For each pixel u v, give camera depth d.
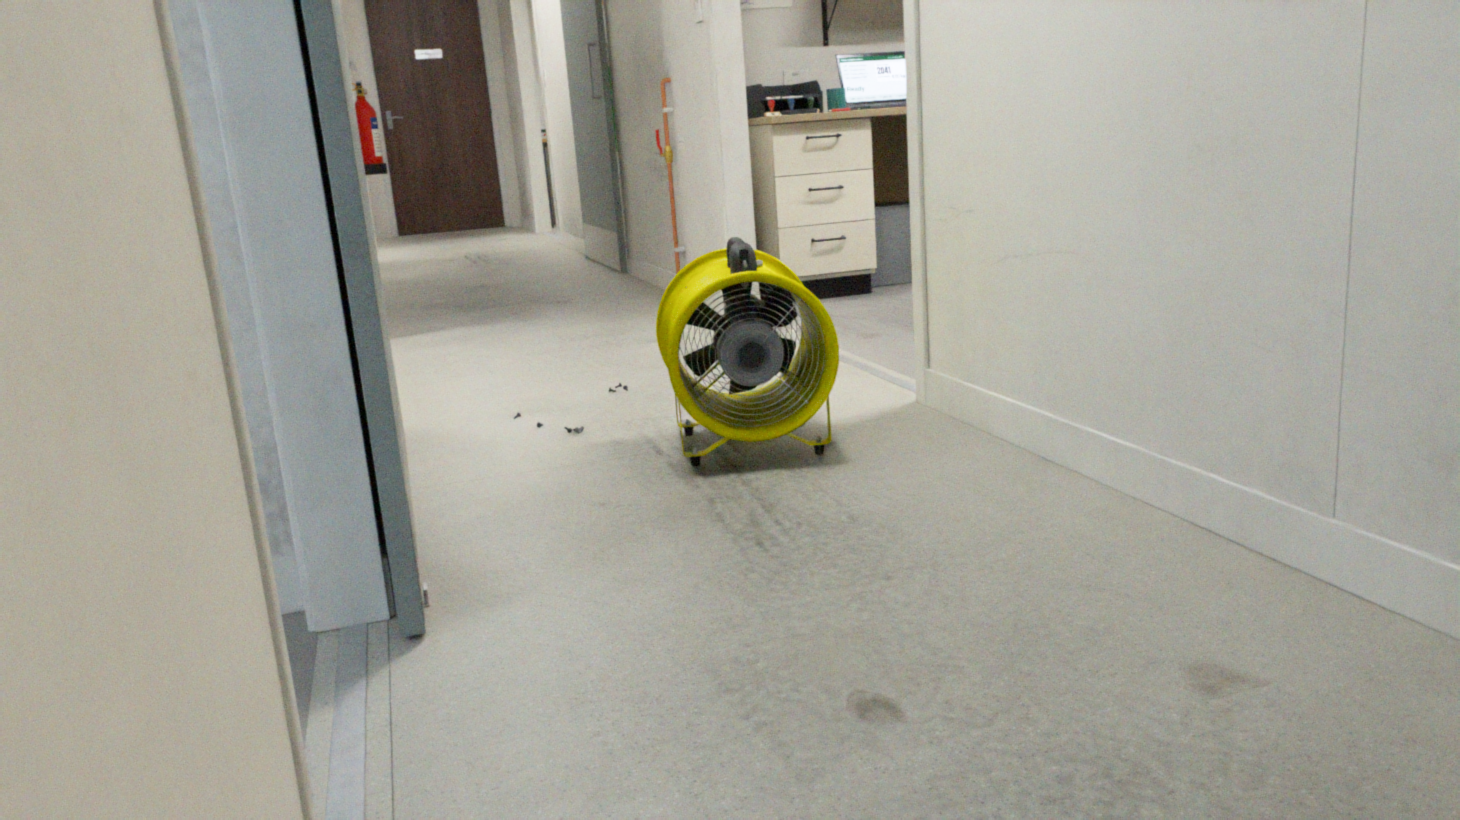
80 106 0.317
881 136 5.158
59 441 0.253
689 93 4.514
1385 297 1.492
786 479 2.302
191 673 0.350
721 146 4.187
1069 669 1.439
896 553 1.864
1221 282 1.776
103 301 0.309
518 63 9.191
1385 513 1.540
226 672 0.406
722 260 2.666
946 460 2.352
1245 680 1.384
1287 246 1.638
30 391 0.239
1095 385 2.133
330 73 1.472
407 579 1.637
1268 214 1.665
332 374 1.647
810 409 2.368
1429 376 1.446
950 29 2.471
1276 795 1.155
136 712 0.284
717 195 4.336
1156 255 1.915
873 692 1.415
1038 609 1.617
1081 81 2.049
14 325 0.235
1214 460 1.847
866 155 4.562
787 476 2.321
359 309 1.542
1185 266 1.850
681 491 2.273
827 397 2.366
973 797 1.184
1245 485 1.787
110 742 0.260
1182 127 1.813
